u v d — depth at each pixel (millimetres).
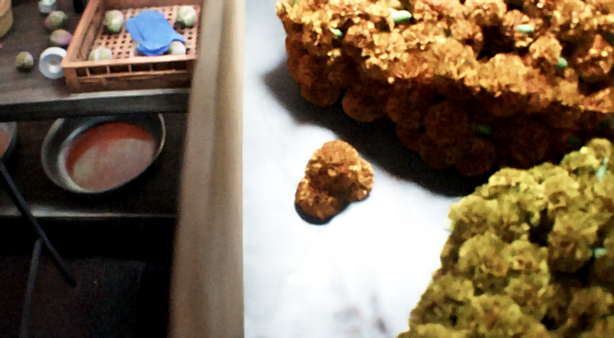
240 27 529
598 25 469
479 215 385
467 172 542
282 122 597
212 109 218
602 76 473
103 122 1509
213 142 208
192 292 163
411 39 502
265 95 626
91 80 940
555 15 477
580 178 393
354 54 526
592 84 503
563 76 488
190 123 212
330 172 495
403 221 516
